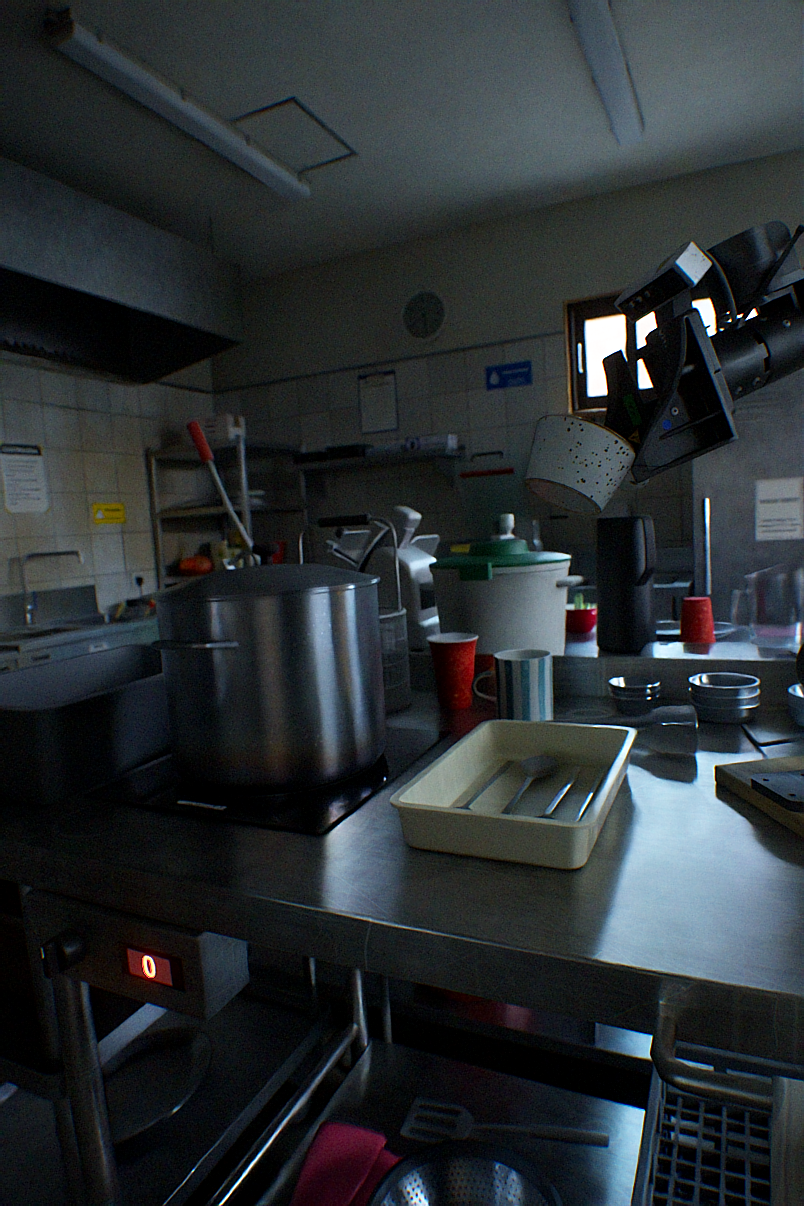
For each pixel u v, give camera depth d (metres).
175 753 0.816
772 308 0.588
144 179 2.815
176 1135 1.100
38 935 0.682
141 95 2.156
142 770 0.885
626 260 3.190
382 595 1.590
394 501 3.822
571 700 1.114
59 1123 0.838
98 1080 0.776
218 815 0.726
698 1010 0.427
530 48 2.158
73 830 0.716
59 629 2.893
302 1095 1.160
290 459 4.067
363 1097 1.211
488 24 2.038
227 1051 1.287
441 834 0.613
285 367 4.015
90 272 2.525
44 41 1.968
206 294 3.088
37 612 3.011
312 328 3.912
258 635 0.743
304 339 3.942
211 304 3.118
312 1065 1.367
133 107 2.327
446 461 3.583
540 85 2.356
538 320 3.390
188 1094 1.161
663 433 0.530
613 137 2.716
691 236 3.064
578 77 2.320
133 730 1.021
